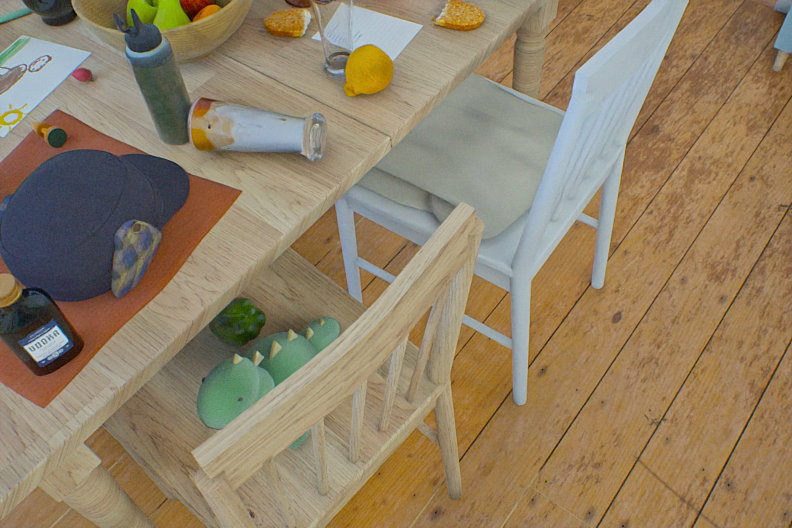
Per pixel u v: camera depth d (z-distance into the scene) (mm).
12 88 1145
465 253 808
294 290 1243
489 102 1454
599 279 1724
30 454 772
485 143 1343
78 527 1483
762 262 1769
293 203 964
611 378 1609
